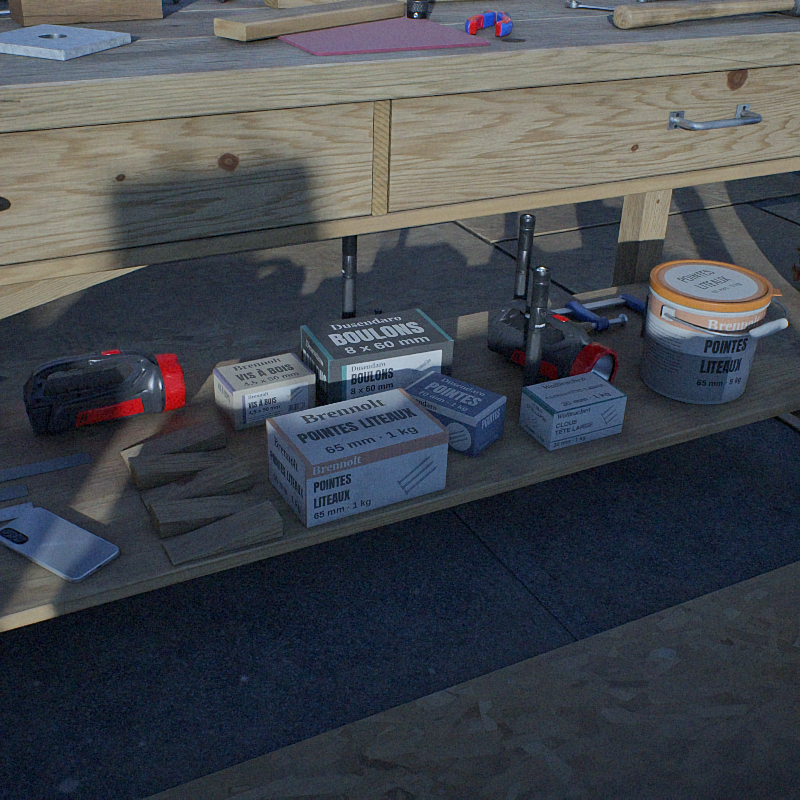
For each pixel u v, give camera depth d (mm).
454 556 1724
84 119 939
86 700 1417
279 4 1312
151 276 2716
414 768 1320
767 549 1768
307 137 1066
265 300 2603
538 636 1559
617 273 2265
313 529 1406
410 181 1146
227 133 1025
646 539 1783
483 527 1794
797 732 1394
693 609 1610
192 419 1655
